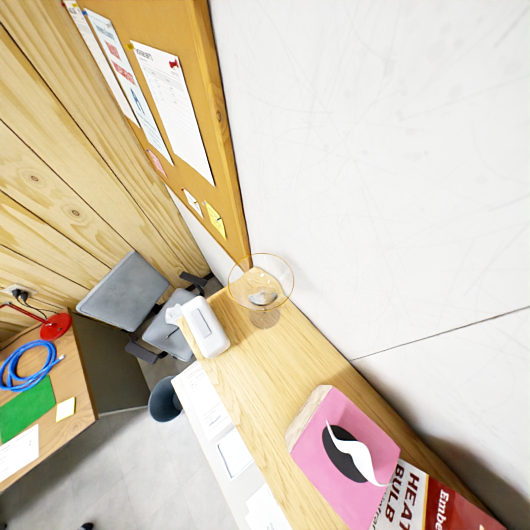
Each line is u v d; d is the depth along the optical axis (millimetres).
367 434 265
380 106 130
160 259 1542
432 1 92
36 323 1245
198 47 213
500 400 183
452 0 88
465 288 152
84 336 1228
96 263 1236
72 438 880
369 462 221
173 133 452
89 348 1201
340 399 287
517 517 265
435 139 118
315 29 135
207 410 792
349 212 200
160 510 1250
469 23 87
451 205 130
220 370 424
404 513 242
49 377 1011
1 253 916
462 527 191
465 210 125
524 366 150
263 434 364
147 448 1415
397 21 104
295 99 176
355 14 115
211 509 1245
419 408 307
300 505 315
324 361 427
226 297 517
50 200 903
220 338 396
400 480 272
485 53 89
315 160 197
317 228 256
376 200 169
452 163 118
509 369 160
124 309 1201
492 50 87
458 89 100
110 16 370
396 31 106
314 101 164
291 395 395
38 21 611
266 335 461
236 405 389
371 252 206
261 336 460
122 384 1259
